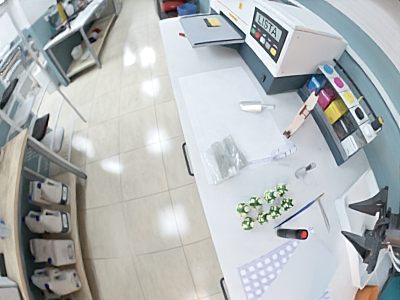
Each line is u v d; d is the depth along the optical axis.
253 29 0.473
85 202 1.142
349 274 0.254
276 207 0.351
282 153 0.455
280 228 0.339
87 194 1.177
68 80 1.811
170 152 1.385
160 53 2.066
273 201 0.371
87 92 1.756
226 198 0.399
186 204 1.191
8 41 1.722
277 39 0.382
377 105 0.352
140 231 1.079
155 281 0.905
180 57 0.658
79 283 0.666
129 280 0.886
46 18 1.035
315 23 0.341
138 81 1.798
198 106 0.529
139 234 1.068
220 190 0.408
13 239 0.263
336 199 0.371
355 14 0.297
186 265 0.979
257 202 0.346
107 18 2.661
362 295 0.171
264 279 0.296
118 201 1.175
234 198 0.398
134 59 2.025
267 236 0.351
